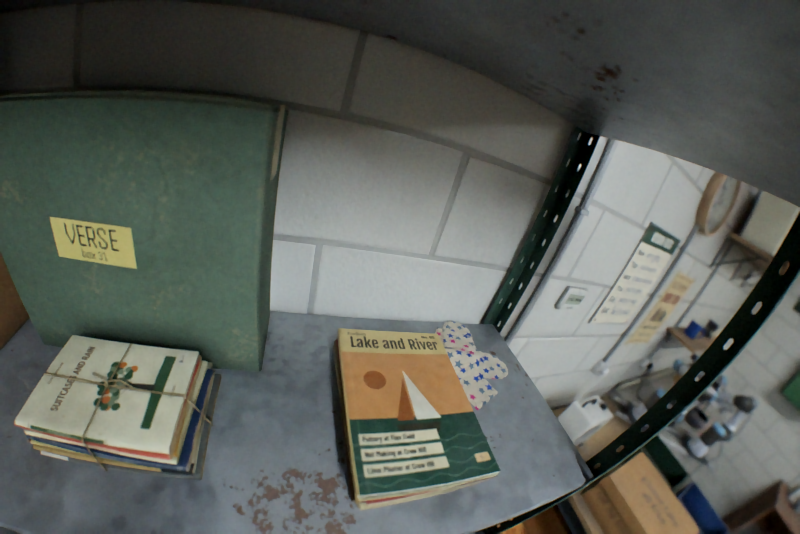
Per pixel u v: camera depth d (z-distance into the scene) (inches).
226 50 11.84
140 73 10.91
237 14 10.87
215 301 12.82
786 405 45.42
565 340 36.21
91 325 11.51
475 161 19.17
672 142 10.38
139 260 10.60
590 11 4.77
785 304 51.24
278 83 13.69
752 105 3.93
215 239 11.16
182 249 10.96
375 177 18.33
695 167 24.31
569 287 28.95
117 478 8.30
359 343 18.08
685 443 42.36
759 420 53.06
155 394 10.25
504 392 20.45
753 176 7.30
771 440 47.05
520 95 16.93
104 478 7.99
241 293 12.95
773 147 4.64
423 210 20.49
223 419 13.00
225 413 13.33
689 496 31.19
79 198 8.25
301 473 12.02
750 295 8.45
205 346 14.20
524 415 18.81
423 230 21.43
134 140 8.00
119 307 11.50
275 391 15.60
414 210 20.33
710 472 64.15
